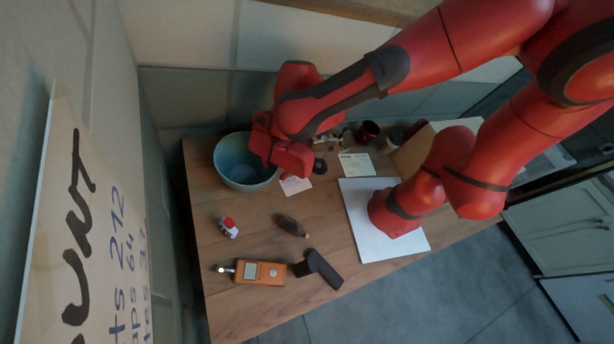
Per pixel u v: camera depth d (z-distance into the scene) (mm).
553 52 283
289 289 629
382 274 741
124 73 365
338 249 746
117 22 369
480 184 489
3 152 100
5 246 94
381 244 783
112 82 288
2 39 110
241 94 685
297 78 499
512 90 1537
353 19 591
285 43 586
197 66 563
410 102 1068
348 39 640
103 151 221
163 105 627
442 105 1208
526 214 2133
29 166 115
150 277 338
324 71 716
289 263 663
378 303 1557
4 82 107
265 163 678
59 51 164
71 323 113
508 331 1780
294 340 1297
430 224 916
